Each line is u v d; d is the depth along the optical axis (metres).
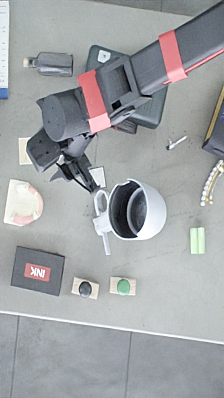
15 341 2.144
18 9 1.274
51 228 1.251
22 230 1.249
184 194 1.261
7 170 1.255
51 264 1.230
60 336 2.149
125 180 1.260
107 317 1.244
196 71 1.276
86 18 1.277
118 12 1.279
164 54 0.905
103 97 0.958
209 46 0.882
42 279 1.228
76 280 1.229
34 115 1.263
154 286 1.250
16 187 1.231
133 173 1.261
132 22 1.279
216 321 1.249
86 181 1.084
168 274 1.252
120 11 1.279
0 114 1.261
